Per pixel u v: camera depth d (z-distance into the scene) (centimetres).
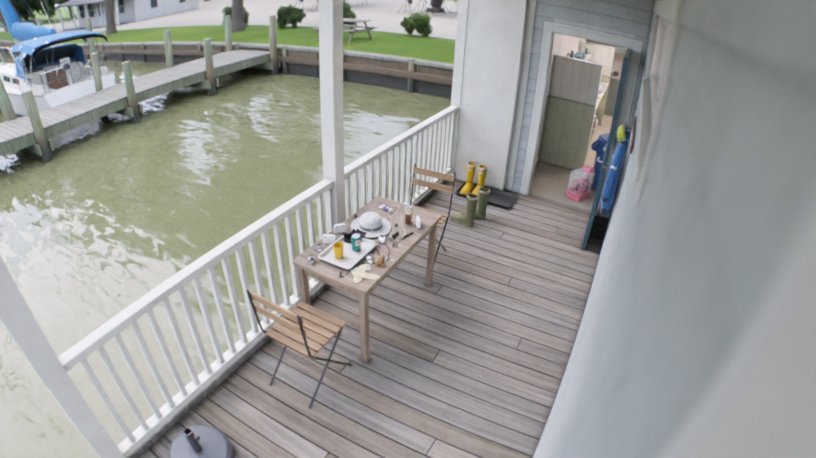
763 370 16.2
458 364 327.2
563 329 360.9
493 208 535.1
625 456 40.1
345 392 300.4
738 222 28.6
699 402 26.2
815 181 18.4
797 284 16.4
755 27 31.5
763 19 29.8
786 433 13.0
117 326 203.0
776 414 13.9
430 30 1697.6
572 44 714.8
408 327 359.6
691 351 32.5
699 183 50.4
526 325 365.0
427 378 314.8
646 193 121.7
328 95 320.0
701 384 27.3
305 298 324.3
